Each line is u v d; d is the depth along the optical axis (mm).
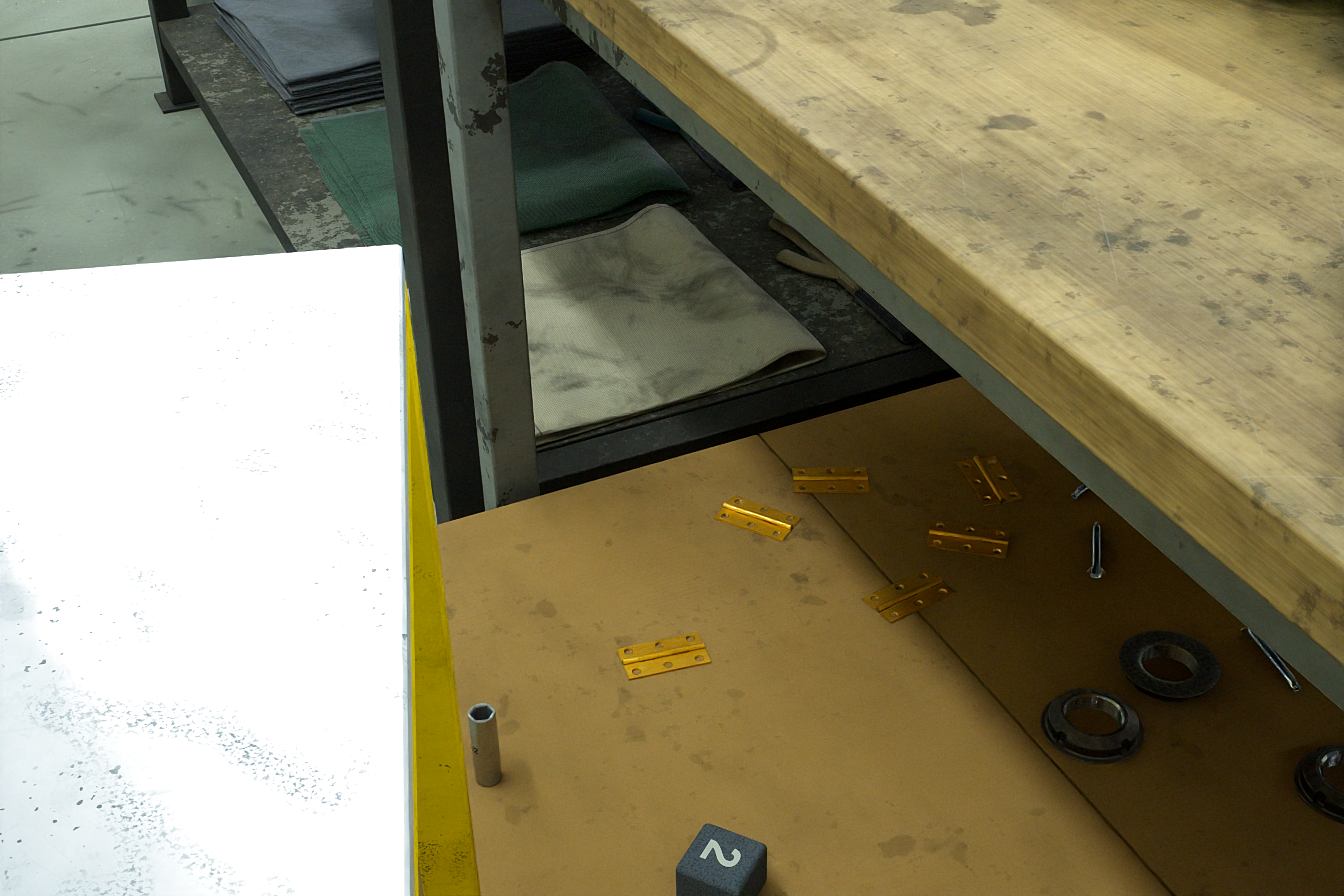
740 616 1321
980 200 644
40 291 695
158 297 689
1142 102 713
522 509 1438
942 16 796
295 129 2287
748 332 1792
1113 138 686
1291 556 485
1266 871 1109
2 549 557
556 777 1186
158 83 2773
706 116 776
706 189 2122
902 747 1204
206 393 631
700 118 868
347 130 2242
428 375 1529
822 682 1259
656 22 802
